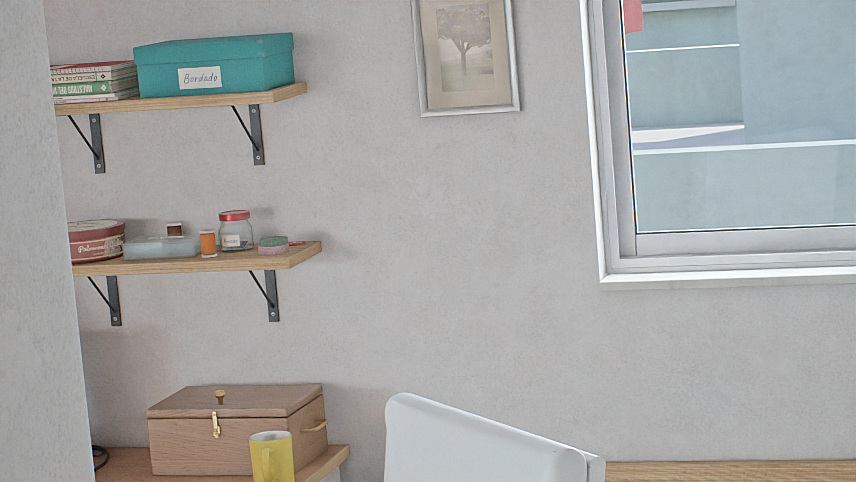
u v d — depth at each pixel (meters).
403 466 2.879
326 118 4.235
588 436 4.201
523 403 4.225
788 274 4.035
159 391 4.434
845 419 4.058
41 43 1.282
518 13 4.096
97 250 4.239
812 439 4.082
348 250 4.270
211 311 4.372
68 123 4.387
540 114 4.117
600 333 4.159
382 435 4.317
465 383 4.251
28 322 1.252
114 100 4.137
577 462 2.578
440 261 4.222
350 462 4.346
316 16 4.205
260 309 4.342
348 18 4.188
